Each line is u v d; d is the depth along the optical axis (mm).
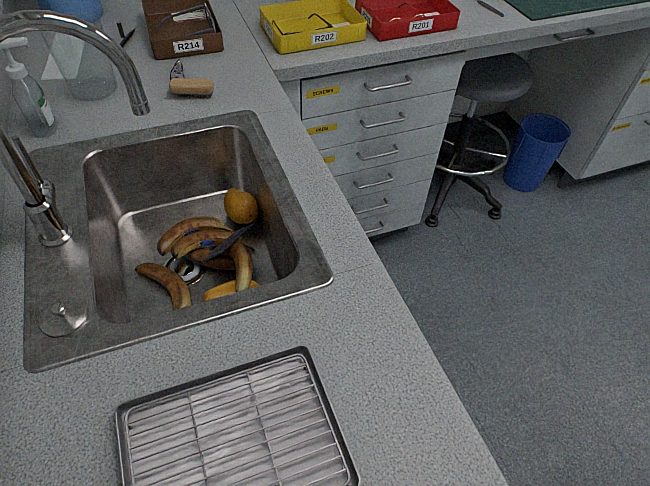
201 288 955
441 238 2032
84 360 668
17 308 717
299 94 1268
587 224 2114
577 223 2116
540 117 2132
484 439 1503
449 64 1377
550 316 1802
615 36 1794
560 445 1499
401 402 645
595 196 2231
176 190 1085
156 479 570
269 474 578
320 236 828
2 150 655
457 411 640
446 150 2193
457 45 1311
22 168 690
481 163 2199
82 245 794
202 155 1047
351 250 810
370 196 1685
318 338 702
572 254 2000
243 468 581
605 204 2199
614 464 1469
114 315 810
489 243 2024
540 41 1479
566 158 2168
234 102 1072
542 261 1971
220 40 1184
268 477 576
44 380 647
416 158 1625
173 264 989
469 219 2109
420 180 1721
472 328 1757
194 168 1062
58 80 1103
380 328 716
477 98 1679
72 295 732
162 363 669
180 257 1002
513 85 1680
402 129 1500
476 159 2171
